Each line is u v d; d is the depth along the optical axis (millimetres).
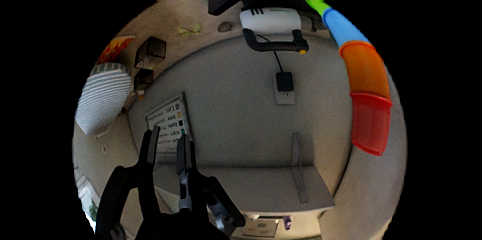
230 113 376
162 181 405
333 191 388
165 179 420
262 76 294
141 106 485
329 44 143
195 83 354
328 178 371
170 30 104
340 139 293
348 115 244
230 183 364
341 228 219
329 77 219
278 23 94
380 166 95
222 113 383
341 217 257
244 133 394
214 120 402
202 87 356
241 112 365
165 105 419
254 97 332
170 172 481
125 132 580
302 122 322
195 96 378
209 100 373
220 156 464
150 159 55
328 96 252
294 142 353
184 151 83
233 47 263
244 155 432
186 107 403
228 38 246
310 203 216
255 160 429
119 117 486
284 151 382
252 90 323
